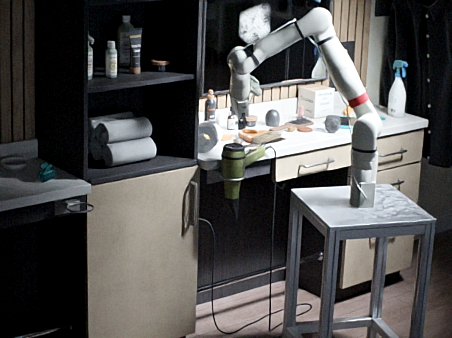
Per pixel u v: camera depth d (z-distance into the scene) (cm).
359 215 372.3
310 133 436.3
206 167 392.7
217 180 401.4
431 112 479.7
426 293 378.9
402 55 486.5
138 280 389.7
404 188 470.8
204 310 456.7
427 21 469.8
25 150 386.0
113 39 400.2
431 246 373.7
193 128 392.1
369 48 493.1
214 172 398.3
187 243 400.4
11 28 371.4
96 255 374.8
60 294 393.1
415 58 487.5
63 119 370.6
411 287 487.8
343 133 438.4
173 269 399.2
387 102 497.6
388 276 489.7
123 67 393.7
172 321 405.4
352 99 376.8
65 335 395.4
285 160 419.3
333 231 361.1
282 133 434.6
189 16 383.7
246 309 459.3
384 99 508.5
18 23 372.0
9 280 397.1
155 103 409.4
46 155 384.8
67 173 371.9
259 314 454.7
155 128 412.0
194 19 381.5
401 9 484.8
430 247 373.7
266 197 471.7
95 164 383.6
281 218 481.0
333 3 468.3
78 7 351.4
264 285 485.0
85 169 365.1
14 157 377.9
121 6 398.6
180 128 398.7
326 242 364.3
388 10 492.7
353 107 378.2
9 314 400.8
